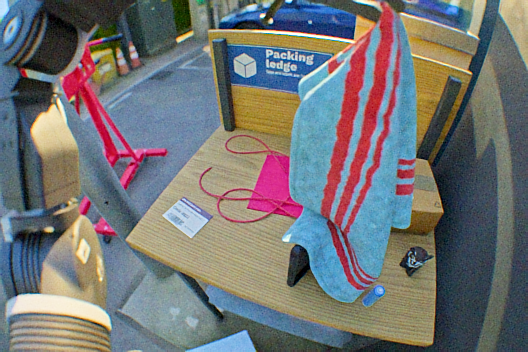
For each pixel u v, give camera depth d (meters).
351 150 0.235
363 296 0.419
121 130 2.442
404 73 0.202
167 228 0.530
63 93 0.559
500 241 0.288
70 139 0.176
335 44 0.516
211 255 0.486
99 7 0.140
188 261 0.474
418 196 0.476
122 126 2.500
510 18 0.272
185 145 2.204
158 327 1.109
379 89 0.191
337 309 0.404
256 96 0.697
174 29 4.688
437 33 0.621
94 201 0.785
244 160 0.691
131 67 3.979
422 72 0.480
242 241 0.510
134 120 2.577
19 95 0.126
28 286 0.126
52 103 0.169
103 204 0.806
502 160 0.327
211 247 0.499
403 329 0.365
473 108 0.463
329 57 0.544
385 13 0.158
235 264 0.473
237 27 3.318
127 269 1.340
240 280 0.449
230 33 0.581
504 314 0.217
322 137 0.246
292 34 0.535
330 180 0.273
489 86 0.389
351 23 2.755
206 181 0.634
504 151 0.323
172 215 0.554
